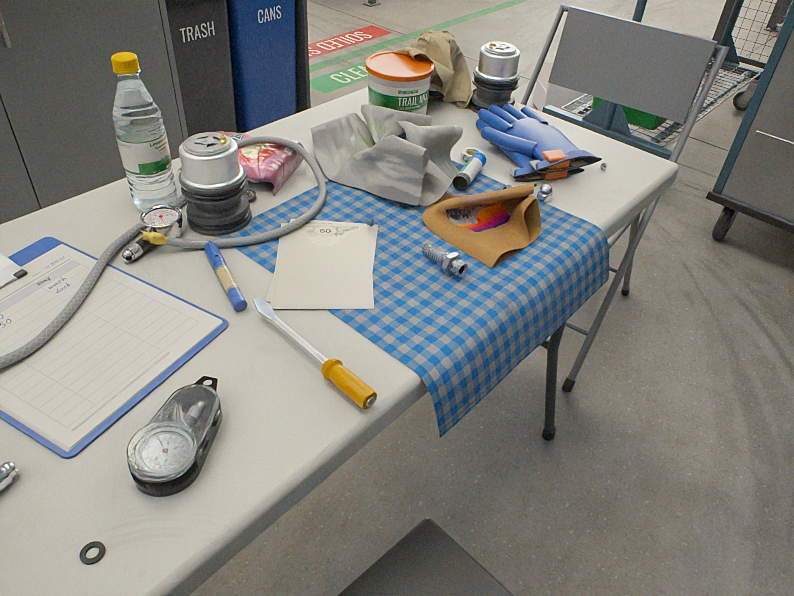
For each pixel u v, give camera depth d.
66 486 0.590
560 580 1.317
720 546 1.396
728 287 2.103
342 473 1.480
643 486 1.501
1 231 0.877
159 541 0.555
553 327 0.901
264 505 0.591
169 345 0.726
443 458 1.528
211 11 2.191
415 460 1.519
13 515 0.565
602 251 0.965
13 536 0.551
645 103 1.649
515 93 3.213
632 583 1.321
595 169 1.111
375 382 0.709
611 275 2.115
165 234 0.871
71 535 0.555
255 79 2.472
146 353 0.715
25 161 1.767
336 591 1.273
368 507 1.418
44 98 1.727
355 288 0.825
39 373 0.684
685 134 1.557
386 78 1.121
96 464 0.609
